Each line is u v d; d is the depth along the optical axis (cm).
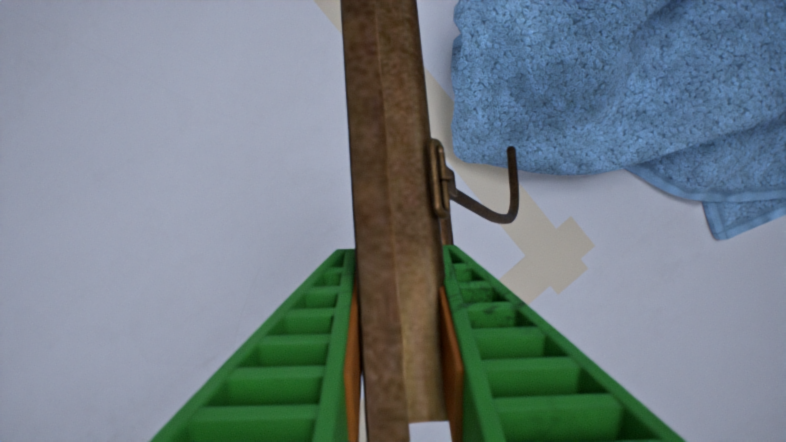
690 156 31.4
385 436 8.6
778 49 27.3
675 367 34.8
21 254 30.6
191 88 30.4
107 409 32.1
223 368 7.5
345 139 31.5
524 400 6.6
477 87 27.9
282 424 6.5
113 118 30.2
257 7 30.2
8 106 29.7
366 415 8.7
